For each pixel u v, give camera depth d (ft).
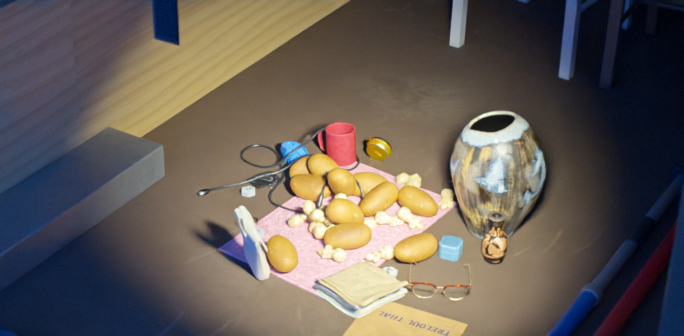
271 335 9.901
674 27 14.498
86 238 11.059
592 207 11.367
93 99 11.774
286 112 12.920
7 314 10.167
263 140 12.449
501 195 10.529
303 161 11.669
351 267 10.527
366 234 10.734
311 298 10.294
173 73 12.697
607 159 12.062
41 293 10.397
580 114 12.807
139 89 12.309
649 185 11.664
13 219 10.724
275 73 13.652
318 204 11.267
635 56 13.888
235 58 13.544
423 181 11.774
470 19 14.742
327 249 10.713
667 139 12.364
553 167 11.952
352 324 9.977
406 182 11.642
